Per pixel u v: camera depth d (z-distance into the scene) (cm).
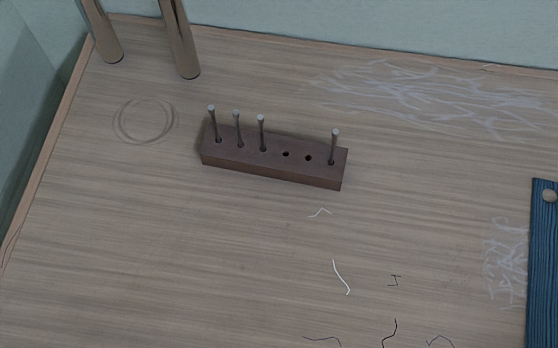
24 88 76.9
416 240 56.5
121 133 61.6
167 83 64.5
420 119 62.7
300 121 62.5
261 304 53.6
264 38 67.5
